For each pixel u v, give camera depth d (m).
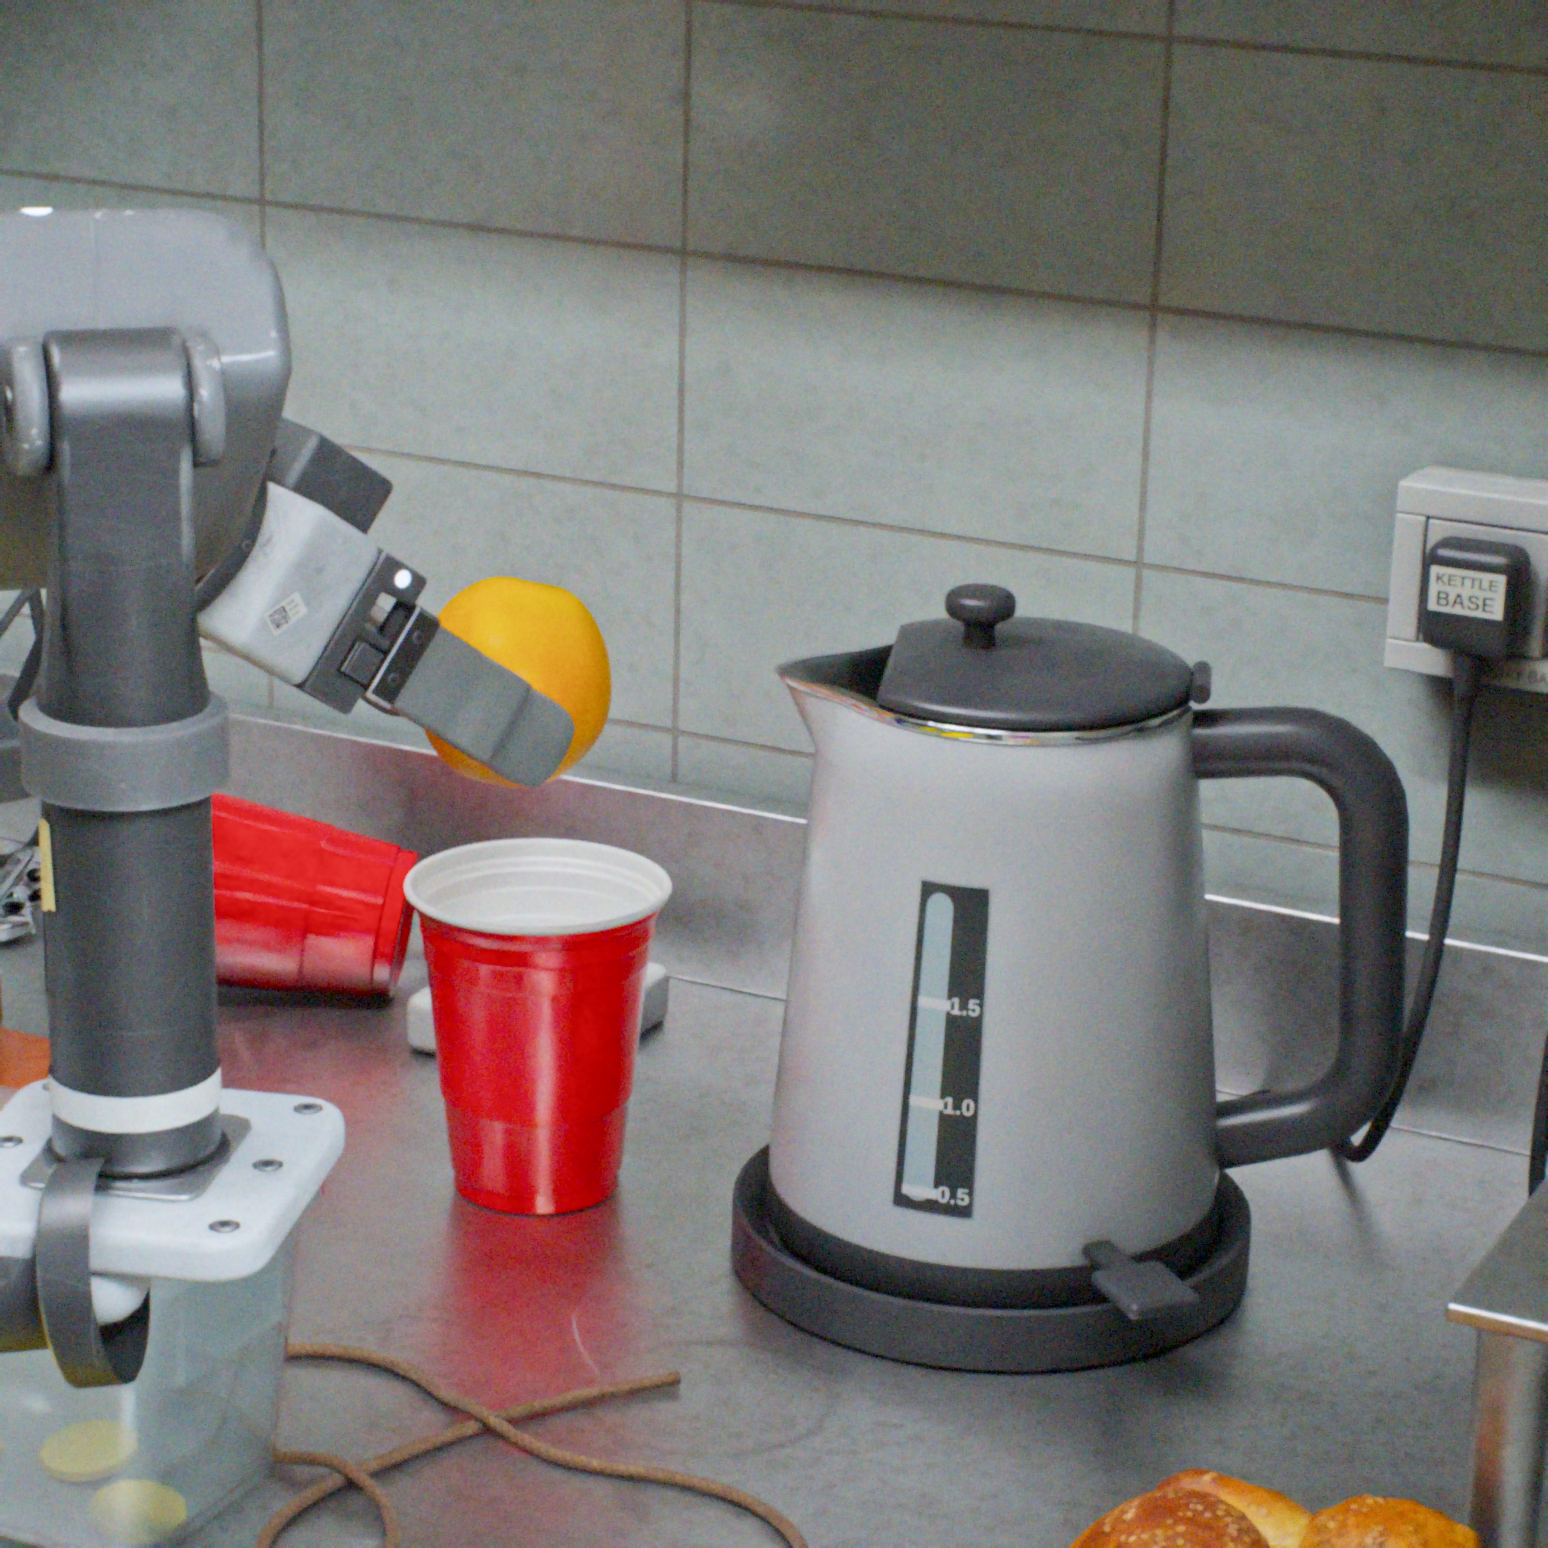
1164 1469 1.208
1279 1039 1.481
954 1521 1.173
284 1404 1.234
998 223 1.463
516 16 1.533
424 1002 1.507
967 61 1.451
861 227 1.490
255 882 1.530
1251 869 1.489
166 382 0.606
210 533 0.677
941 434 1.498
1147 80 1.421
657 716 1.592
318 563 1.137
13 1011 1.547
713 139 1.508
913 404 1.500
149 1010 0.634
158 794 0.620
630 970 1.353
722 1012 1.566
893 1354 1.271
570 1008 1.342
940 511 1.508
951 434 1.496
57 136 1.650
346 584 1.145
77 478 0.605
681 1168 1.417
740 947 1.581
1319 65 1.390
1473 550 1.357
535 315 1.566
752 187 1.506
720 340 1.531
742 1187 1.349
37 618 1.663
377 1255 1.340
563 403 1.572
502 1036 1.345
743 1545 1.156
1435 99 1.374
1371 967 1.290
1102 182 1.440
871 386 1.506
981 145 1.458
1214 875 1.497
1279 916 1.467
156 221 0.645
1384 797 1.272
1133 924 1.254
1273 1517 1.077
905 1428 1.229
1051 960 1.245
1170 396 1.451
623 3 1.510
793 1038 1.305
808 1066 1.293
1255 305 1.426
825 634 1.546
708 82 1.502
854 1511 1.177
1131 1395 1.255
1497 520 1.370
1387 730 1.448
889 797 1.249
